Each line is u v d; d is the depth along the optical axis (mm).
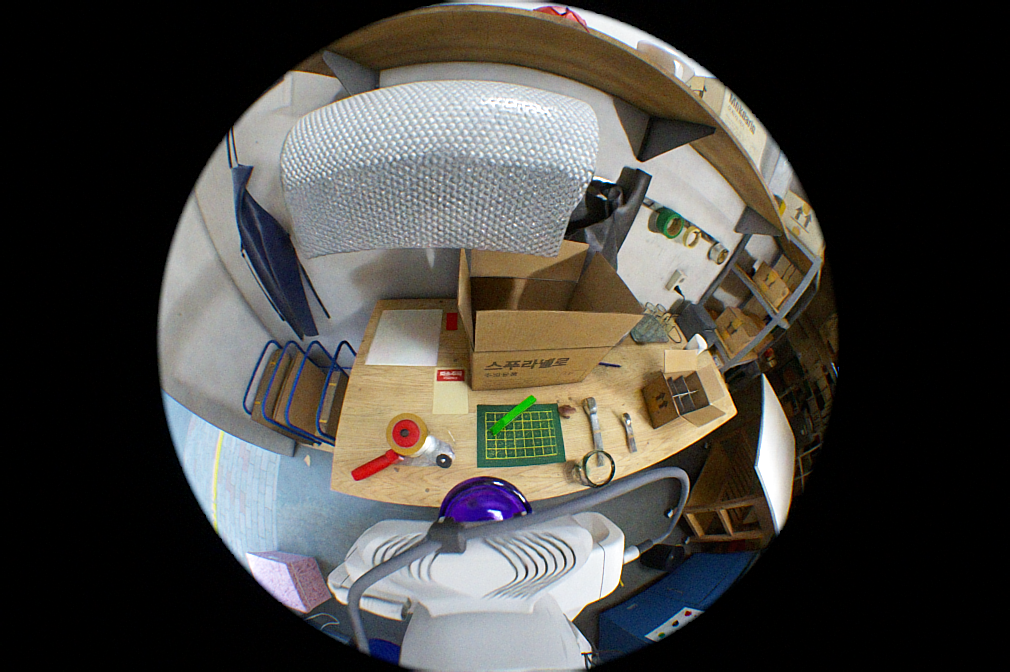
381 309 745
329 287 693
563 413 537
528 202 291
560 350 467
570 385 637
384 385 561
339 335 940
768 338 730
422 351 652
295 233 465
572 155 207
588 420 567
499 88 149
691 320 829
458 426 522
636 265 746
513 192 268
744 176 192
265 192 291
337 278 669
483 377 527
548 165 222
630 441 515
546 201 286
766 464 302
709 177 360
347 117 126
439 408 545
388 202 264
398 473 419
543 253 566
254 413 556
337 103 113
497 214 576
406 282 747
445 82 138
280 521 527
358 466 405
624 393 635
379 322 703
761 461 322
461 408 554
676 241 629
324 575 411
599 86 220
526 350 451
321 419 795
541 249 557
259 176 232
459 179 239
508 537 51
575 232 555
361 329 926
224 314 438
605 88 219
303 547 487
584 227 577
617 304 475
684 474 58
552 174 234
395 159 192
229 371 472
